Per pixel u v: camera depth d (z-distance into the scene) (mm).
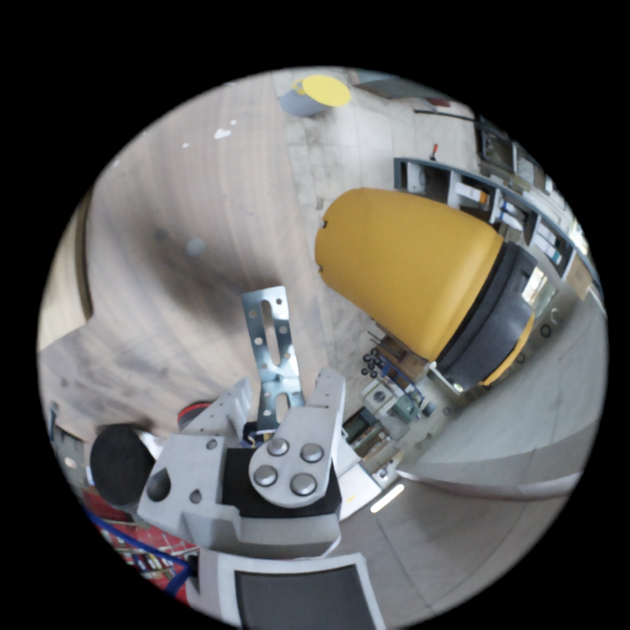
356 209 743
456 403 6287
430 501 2422
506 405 2585
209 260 100
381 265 726
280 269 145
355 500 1379
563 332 1044
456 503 1683
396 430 6305
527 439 1180
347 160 640
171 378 135
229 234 96
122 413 100
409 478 4286
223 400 82
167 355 120
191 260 91
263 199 91
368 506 4707
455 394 6130
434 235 514
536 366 1947
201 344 141
